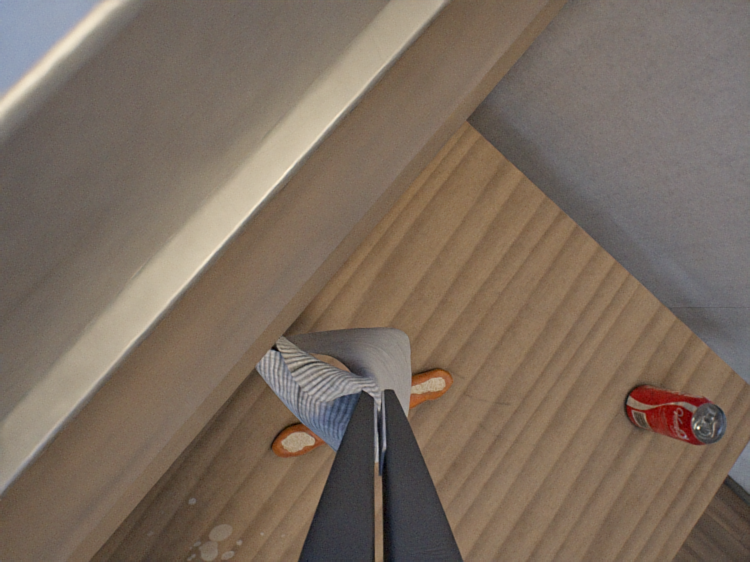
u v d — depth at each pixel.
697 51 0.498
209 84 0.051
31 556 0.085
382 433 0.183
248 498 0.642
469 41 0.103
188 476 0.630
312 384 0.207
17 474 0.082
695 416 0.625
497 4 0.104
